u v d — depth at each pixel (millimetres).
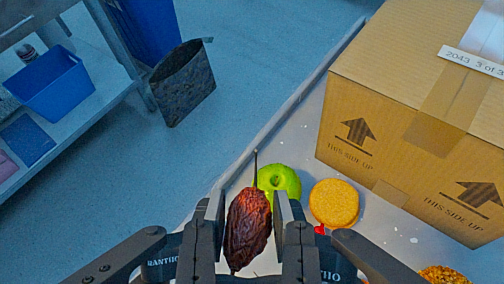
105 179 1541
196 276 94
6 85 1343
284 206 152
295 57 1871
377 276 104
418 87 338
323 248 125
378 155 420
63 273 1312
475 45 362
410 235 457
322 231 453
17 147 1366
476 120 309
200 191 1458
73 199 1498
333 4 2110
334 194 474
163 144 1621
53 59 1450
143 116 1736
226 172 511
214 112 1703
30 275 1320
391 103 339
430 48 368
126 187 1506
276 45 1943
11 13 955
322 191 479
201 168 1523
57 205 1489
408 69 353
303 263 100
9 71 2063
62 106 1405
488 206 355
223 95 1763
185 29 2116
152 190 1484
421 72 349
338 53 651
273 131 566
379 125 376
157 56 1749
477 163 321
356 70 360
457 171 347
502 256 430
